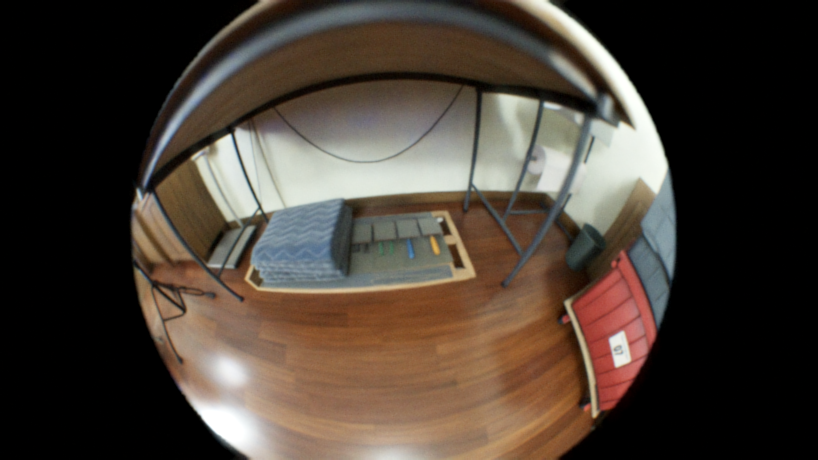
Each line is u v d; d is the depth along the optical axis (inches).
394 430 10.17
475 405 11.90
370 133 27.56
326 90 19.93
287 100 17.27
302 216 24.13
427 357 17.57
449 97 23.42
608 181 17.26
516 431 6.98
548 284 23.15
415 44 6.90
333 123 24.84
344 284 23.11
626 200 12.55
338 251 21.75
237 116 13.60
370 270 24.75
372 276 24.17
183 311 11.22
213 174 20.80
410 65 13.61
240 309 19.51
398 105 24.22
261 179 29.04
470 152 32.11
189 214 17.77
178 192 12.85
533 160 22.45
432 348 18.43
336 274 22.98
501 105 23.87
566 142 27.90
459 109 25.17
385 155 31.28
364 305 23.04
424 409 12.38
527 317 19.69
